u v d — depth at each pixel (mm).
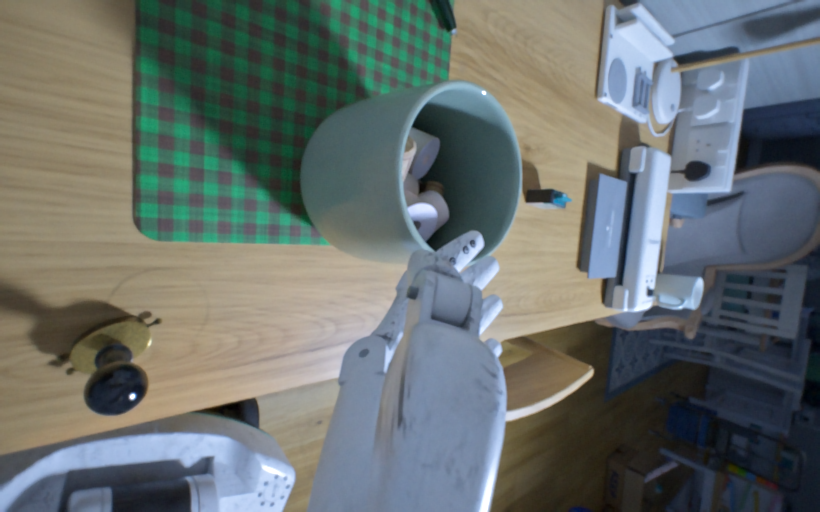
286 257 362
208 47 299
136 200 281
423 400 60
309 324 385
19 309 250
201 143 304
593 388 2642
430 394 60
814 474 4475
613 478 2930
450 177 382
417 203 279
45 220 253
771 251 1756
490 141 321
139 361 296
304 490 1250
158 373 305
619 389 2958
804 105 3493
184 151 297
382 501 58
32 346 256
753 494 3402
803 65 963
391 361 79
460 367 64
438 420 59
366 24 385
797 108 3577
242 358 346
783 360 2881
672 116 919
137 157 278
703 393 4863
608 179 728
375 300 435
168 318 305
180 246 304
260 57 324
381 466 63
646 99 802
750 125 4134
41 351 259
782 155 4660
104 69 263
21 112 240
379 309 440
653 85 861
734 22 801
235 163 321
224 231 322
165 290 301
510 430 2017
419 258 103
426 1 429
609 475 2952
